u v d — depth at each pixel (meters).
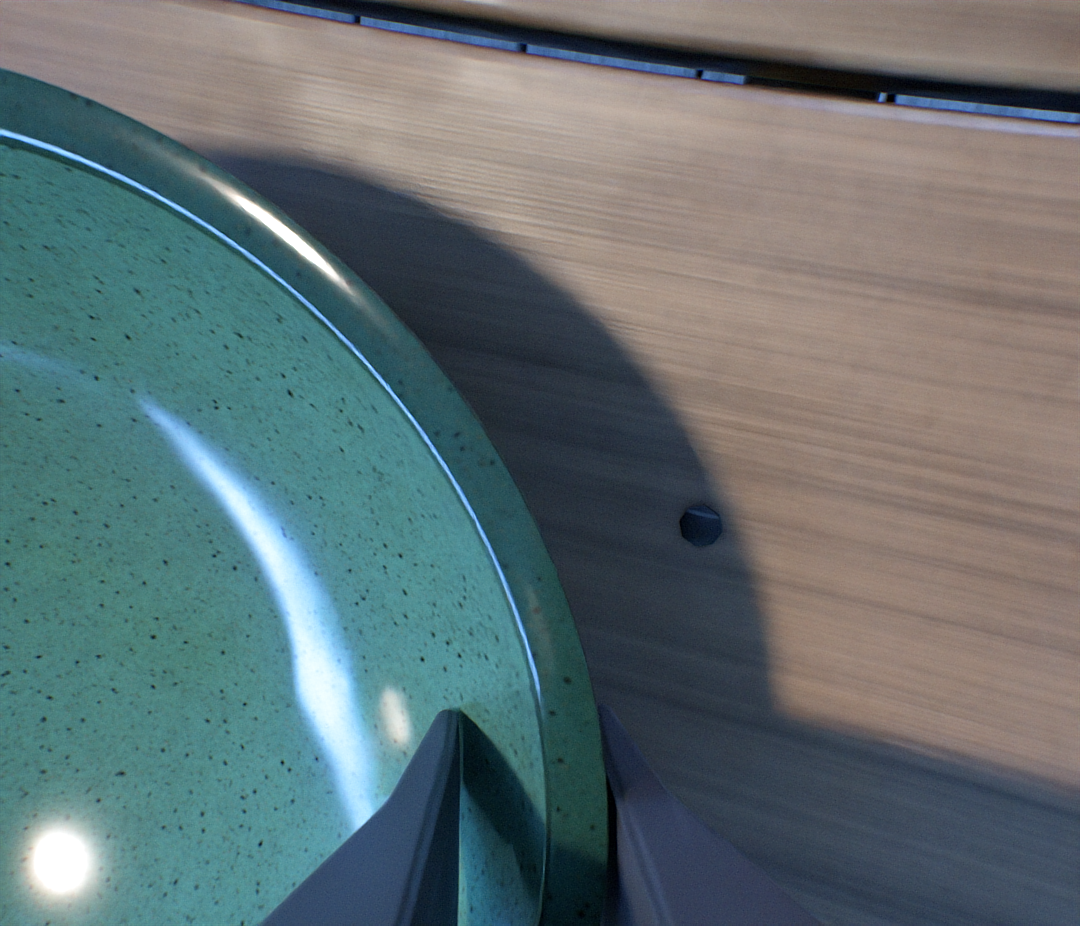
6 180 0.137
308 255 0.119
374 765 0.178
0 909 0.199
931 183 0.149
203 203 0.121
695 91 0.153
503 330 0.169
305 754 0.188
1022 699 0.163
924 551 0.161
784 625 0.170
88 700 0.201
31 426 0.181
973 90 0.152
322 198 0.171
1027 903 0.171
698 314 0.161
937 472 0.158
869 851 0.176
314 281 0.120
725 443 0.165
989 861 0.171
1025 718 0.164
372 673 0.176
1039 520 0.156
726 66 0.165
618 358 0.166
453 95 0.162
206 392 0.166
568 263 0.164
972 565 0.160
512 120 0.161
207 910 0.193
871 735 0.171
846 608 0.167
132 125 0.121
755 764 0.177
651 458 0.168
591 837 0.129
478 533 0.123
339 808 0.183
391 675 0.173
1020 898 0.171
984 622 0.162
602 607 0.177
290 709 0.189
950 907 0.175
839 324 0.156
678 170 0.156
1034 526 0.157
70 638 0.199
